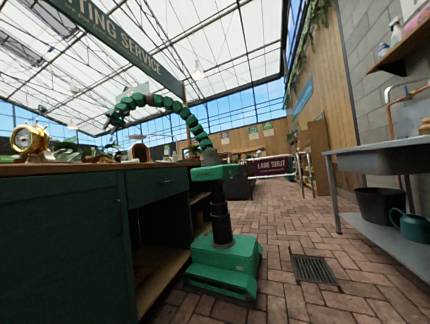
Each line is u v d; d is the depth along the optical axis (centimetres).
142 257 118.2
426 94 99.7
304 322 66.2
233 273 85.5
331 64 217.4
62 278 44.9
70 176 49.5
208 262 95.6
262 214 209.3
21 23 496.5
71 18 83.5
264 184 483.1
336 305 72.0
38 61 605.4
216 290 84.1
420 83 102.4
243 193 296.9
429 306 66.4
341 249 112.8
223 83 724.9
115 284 58.8
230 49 573.2
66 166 49.1
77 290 47.8
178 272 103.4
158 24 484.2
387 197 98.8
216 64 628.2
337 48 196.7
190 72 668.4
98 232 55.5
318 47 252.2
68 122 1043.3
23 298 37.7
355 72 167.4
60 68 652.3
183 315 76.4
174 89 175.7
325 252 111.6
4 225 36.5
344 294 77.0
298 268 104.8
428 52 95.4
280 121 675.5
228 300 80.5
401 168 76.2
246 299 76.2
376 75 138.9
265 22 491.1
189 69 654.4
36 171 42.6
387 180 142.5
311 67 295.5
